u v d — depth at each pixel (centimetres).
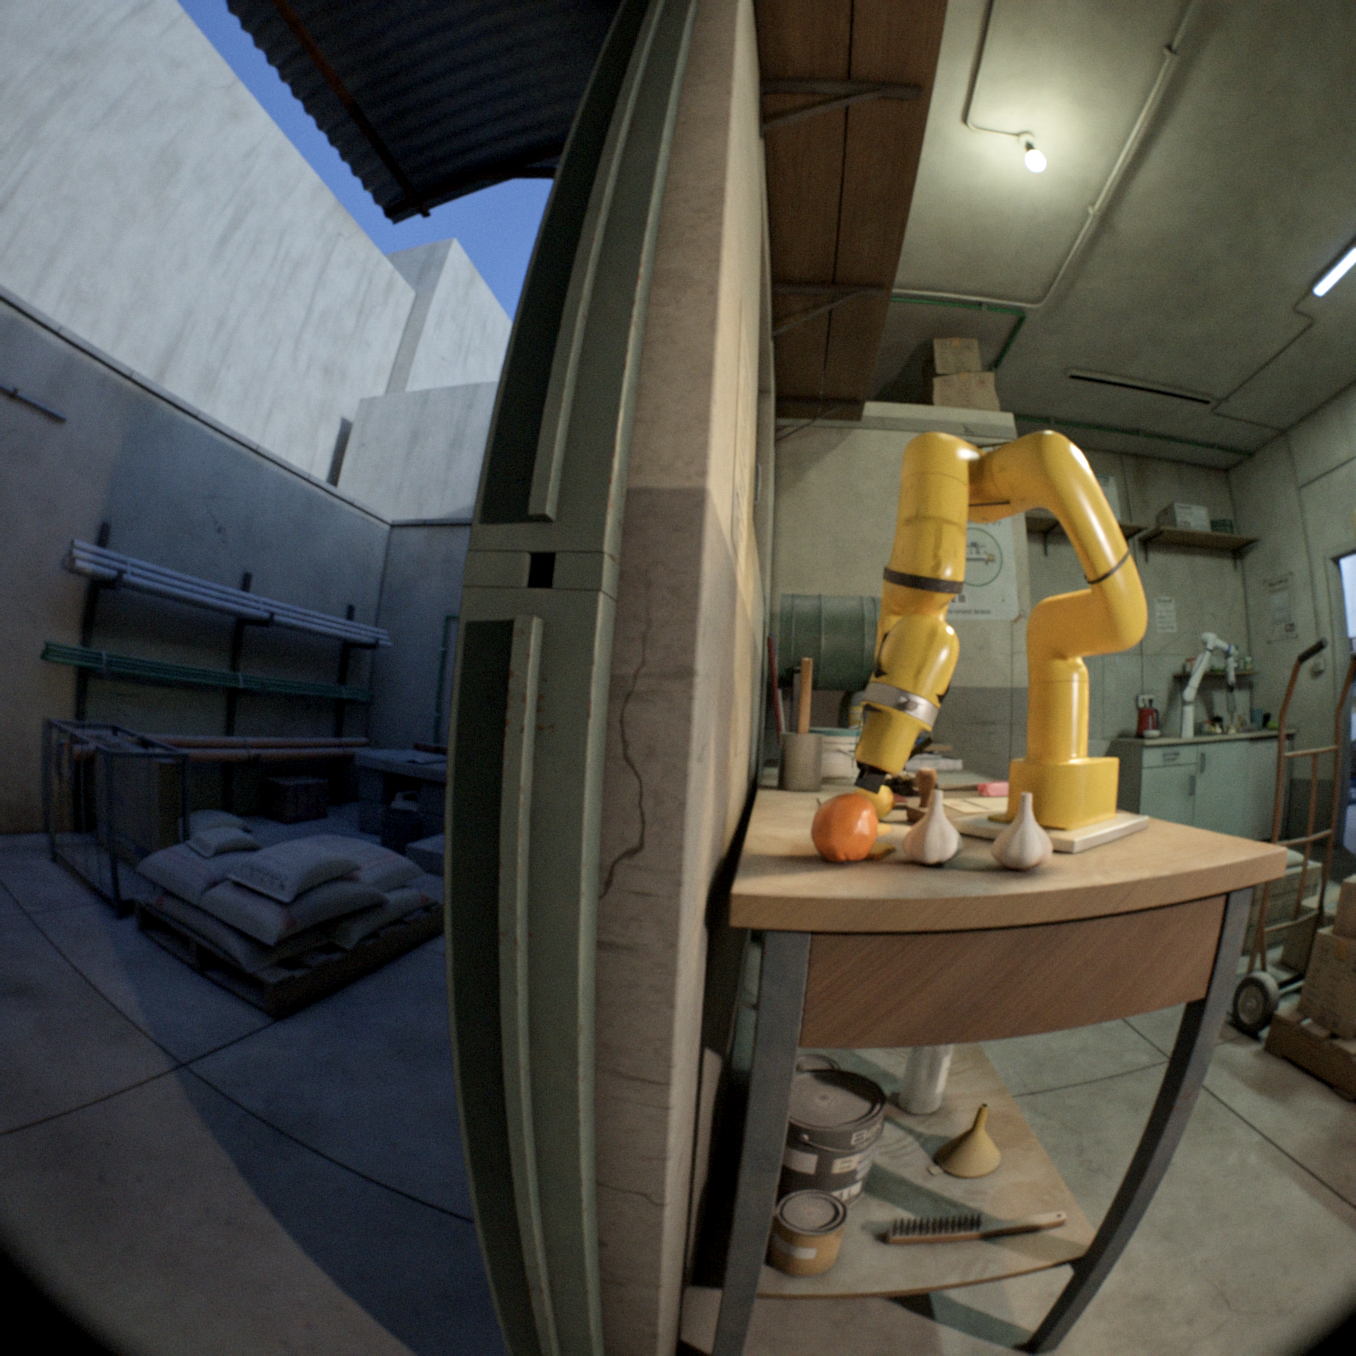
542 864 32.0
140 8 125.2
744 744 94.0
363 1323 28.4
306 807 322.3
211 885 128.9
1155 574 380.9
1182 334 246.9
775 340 209.0
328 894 146.3
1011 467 58.8
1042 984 41.1
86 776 176.0
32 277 158.6
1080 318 261.4
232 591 266.9
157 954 110.4
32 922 83.0
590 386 37.4
